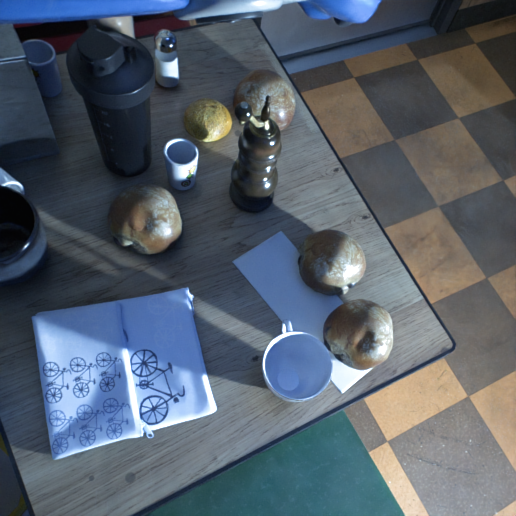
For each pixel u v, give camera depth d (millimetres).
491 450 1534
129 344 679
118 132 684
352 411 1496
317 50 1989
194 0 302
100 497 611
